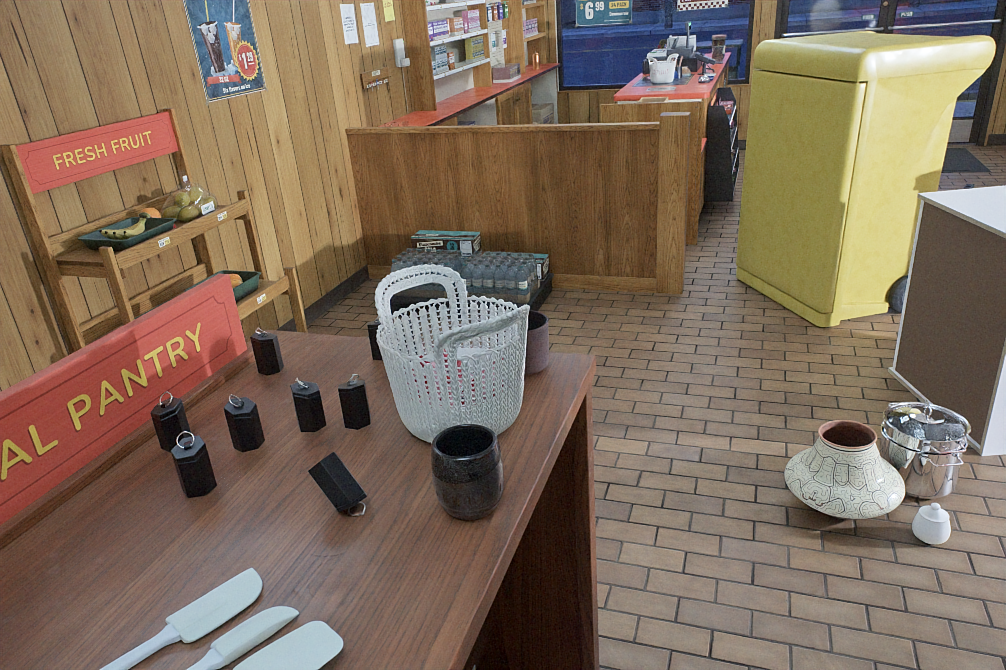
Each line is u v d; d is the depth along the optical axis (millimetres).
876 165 3537
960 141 7096
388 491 900
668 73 5629
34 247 2695
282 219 4044
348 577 773
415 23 5185
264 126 3850
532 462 933
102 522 888
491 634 1471
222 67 3531
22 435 884
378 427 1034
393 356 1024
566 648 1424
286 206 4070
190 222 2954
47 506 905
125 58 3012
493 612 1444
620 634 2151
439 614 718
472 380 978
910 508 2557
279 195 4005
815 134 3625
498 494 831
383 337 996
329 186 4458
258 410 1102
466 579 758
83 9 2824
